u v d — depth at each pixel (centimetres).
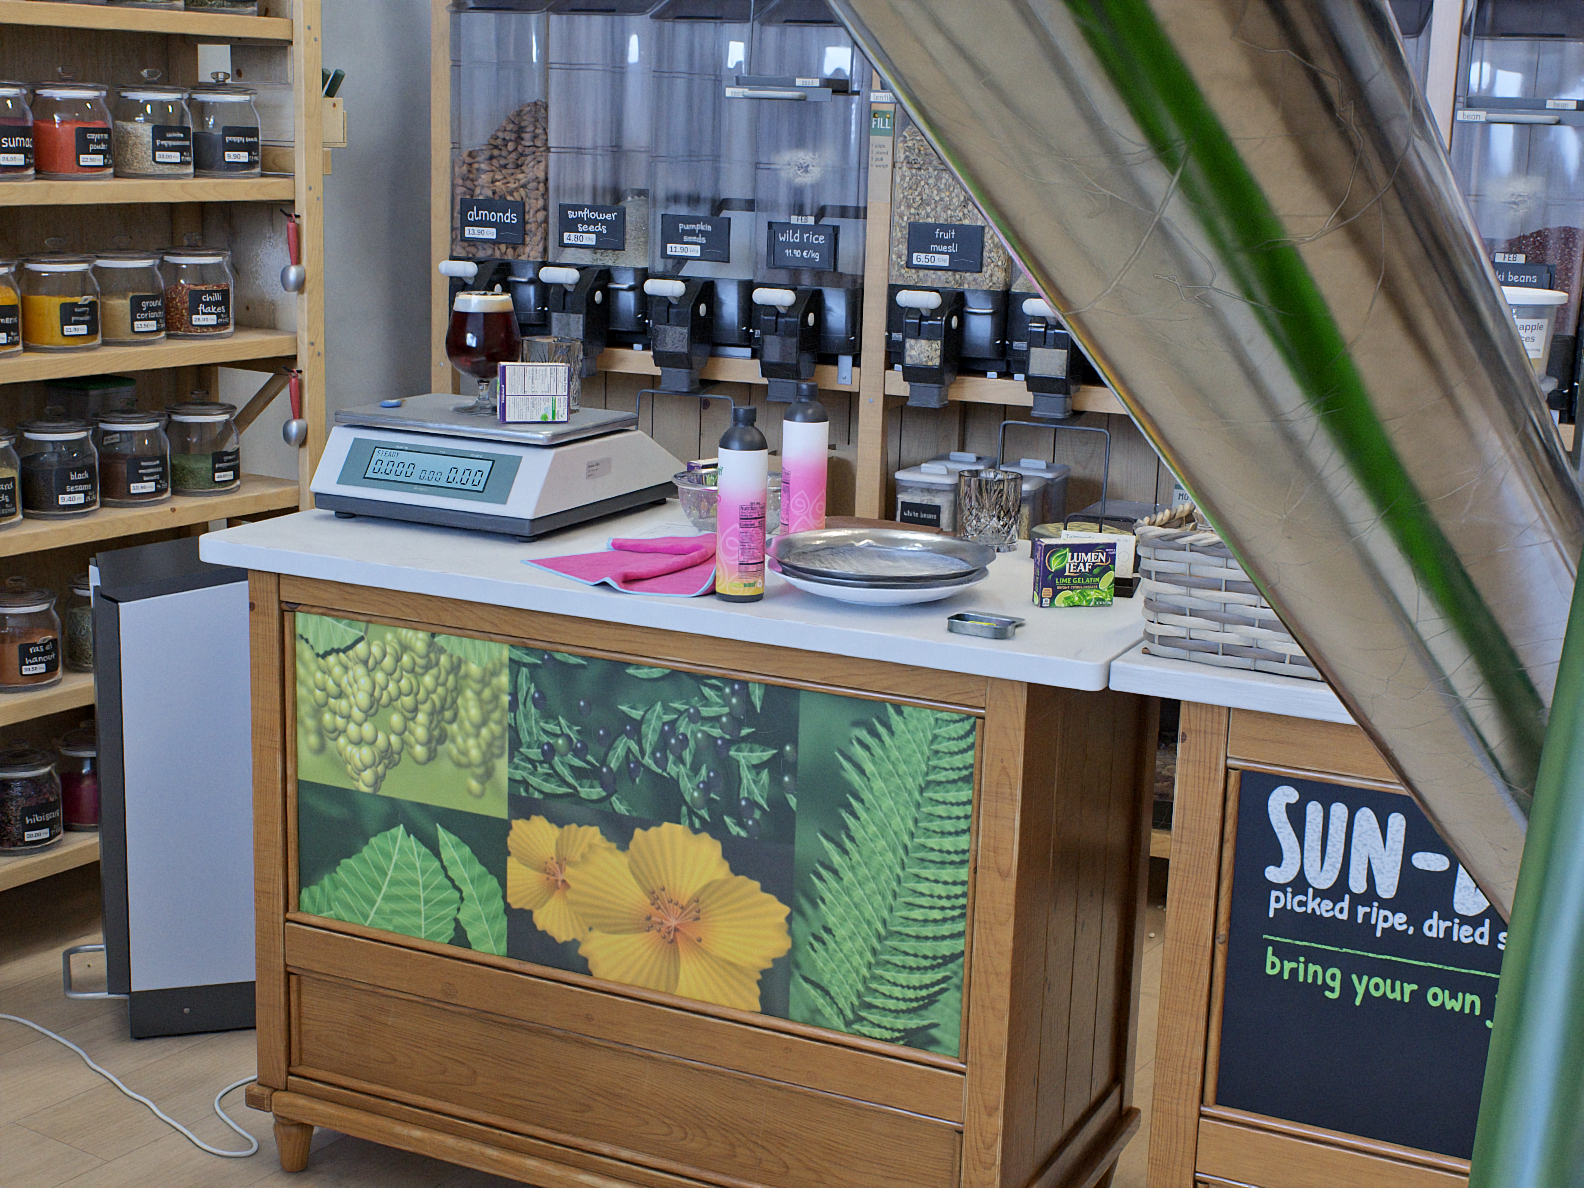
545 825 262.0
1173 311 21.3
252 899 326.7
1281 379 22.4
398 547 267.7
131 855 319.9
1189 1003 231.8
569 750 258.7
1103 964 273.0
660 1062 260.7
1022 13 17.4
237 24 361.6
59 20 333.0
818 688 242.1
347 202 433.6
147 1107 306.1
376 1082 279.9
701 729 250.5
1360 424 23.4
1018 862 235.0
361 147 434.7
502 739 262.5
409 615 263.6
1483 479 25.6
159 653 315.1
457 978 270.0
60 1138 296.3
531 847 263.4
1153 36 17.8
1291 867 226.2
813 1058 250.2
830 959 248.5
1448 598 27.2
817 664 241.2
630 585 250.1
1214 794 226.7
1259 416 23.1
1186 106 18.6
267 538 270.4
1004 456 429.4
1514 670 29.5
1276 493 24.7
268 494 381.9
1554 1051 10.4
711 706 249.4
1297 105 19.3
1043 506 400.7
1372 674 29.5
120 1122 301.4
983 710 234.1
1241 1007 231.2
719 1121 258.6
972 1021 240.2
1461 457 24.9
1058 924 254.4
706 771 251.2
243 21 362.5
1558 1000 10.4
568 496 276.2
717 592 245.2
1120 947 278.9
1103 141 18.8
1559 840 10.6
